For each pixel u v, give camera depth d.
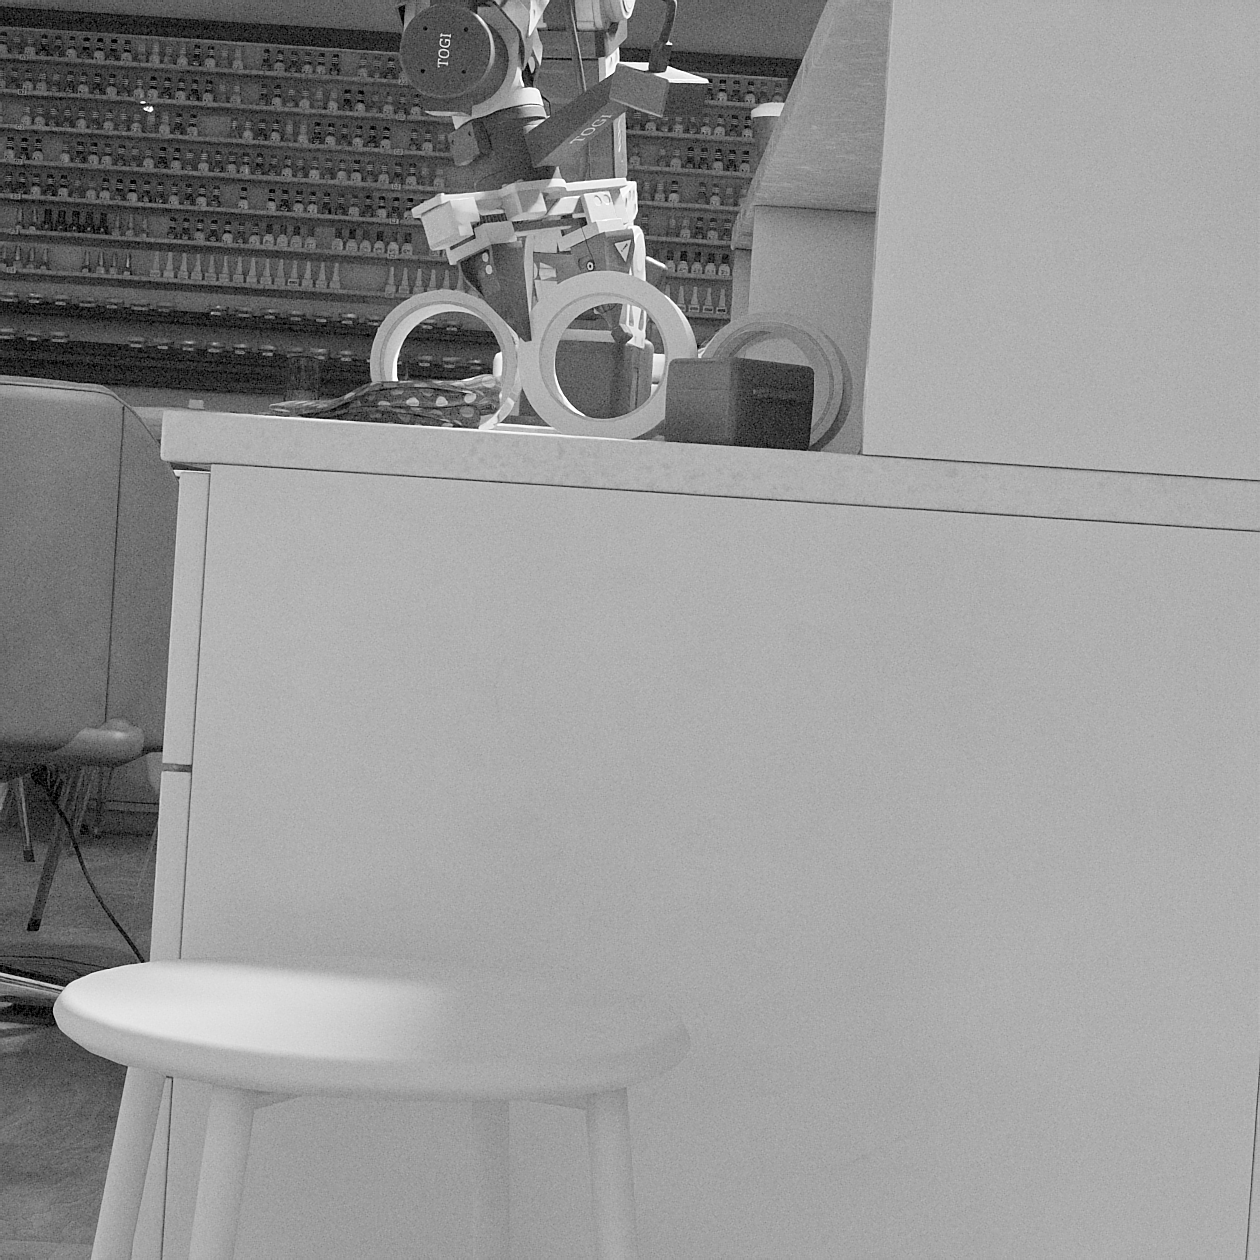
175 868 1.656
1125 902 1.658
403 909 1.656
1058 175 1.646
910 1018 1.659
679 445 1.650
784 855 1.656
